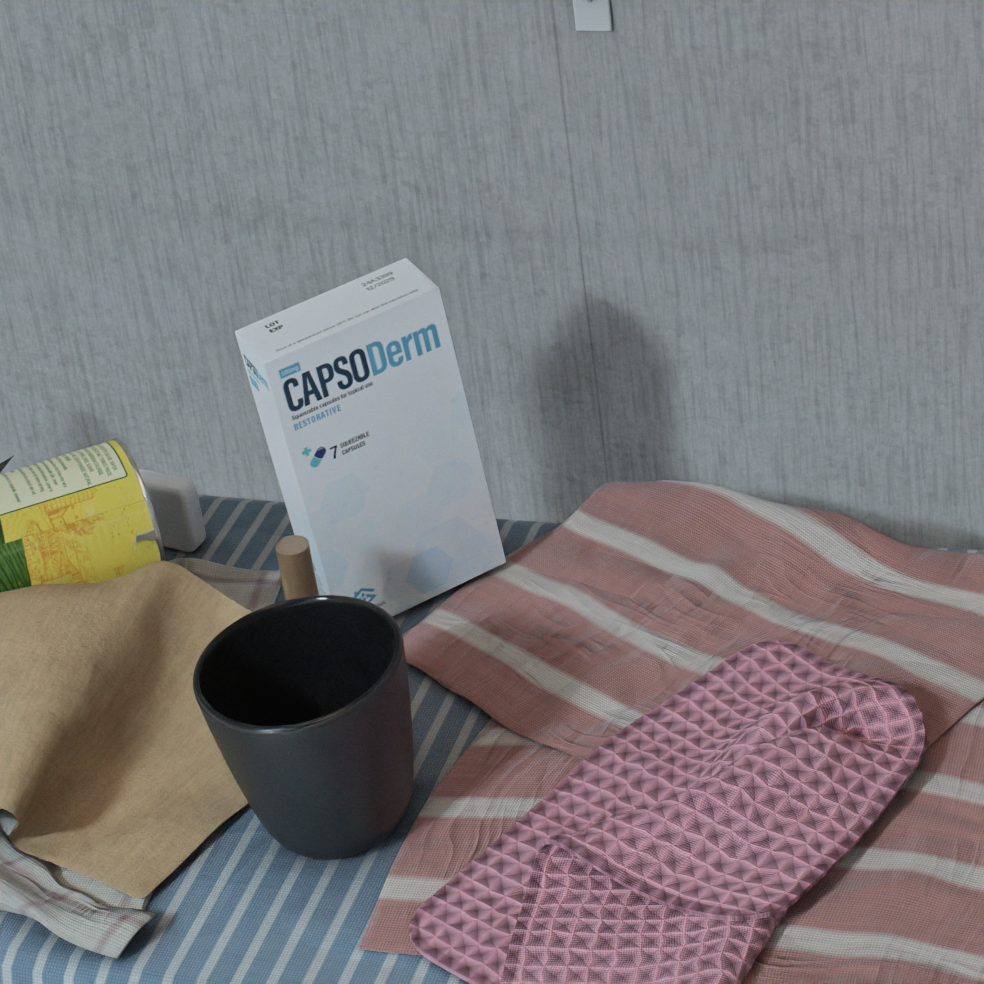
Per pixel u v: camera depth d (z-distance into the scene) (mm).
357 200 1270
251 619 1016
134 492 1117
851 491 1269
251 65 1252
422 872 986
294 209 1282
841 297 1223
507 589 1157
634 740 1045
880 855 971
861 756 1001
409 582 1143
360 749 964
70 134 1298
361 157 1258
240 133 1271
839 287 1221
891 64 1164
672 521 1184
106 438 1380
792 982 909
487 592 1156
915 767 1002
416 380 1110
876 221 1200
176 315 1330
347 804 973
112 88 1279
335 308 1098
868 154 1186
